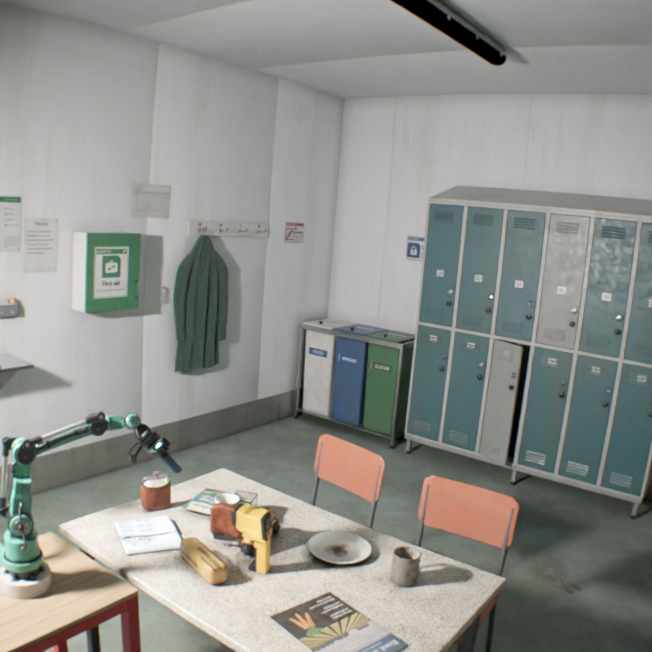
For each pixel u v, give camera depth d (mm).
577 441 4053
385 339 4884
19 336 3384
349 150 5441
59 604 1539
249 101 4517
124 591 1641
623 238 3758
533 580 3119
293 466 4453
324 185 5402
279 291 5159
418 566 1757
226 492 2238
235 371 4892
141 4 3006
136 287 3799
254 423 5170
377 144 5269
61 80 3305
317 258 5493
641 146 4025
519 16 2792
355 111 5364
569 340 4031
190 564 1754
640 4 2388
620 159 4122
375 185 5322
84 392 3802
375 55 3828
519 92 4451
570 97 4276
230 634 1476
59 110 3335
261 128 4669
